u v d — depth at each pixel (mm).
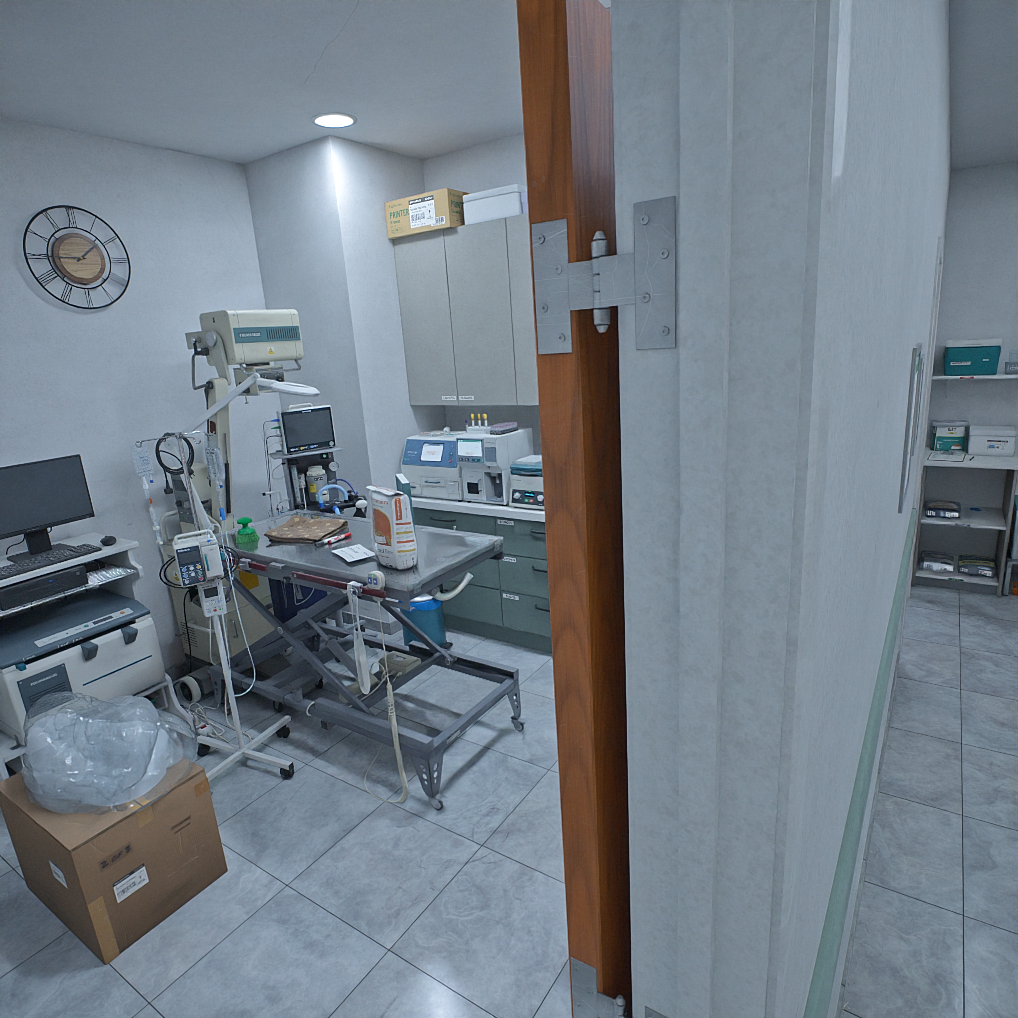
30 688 2659
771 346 423
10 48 2274
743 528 465
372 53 2540
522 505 3621
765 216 406
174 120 3091
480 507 3745
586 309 520
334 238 3633
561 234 494
